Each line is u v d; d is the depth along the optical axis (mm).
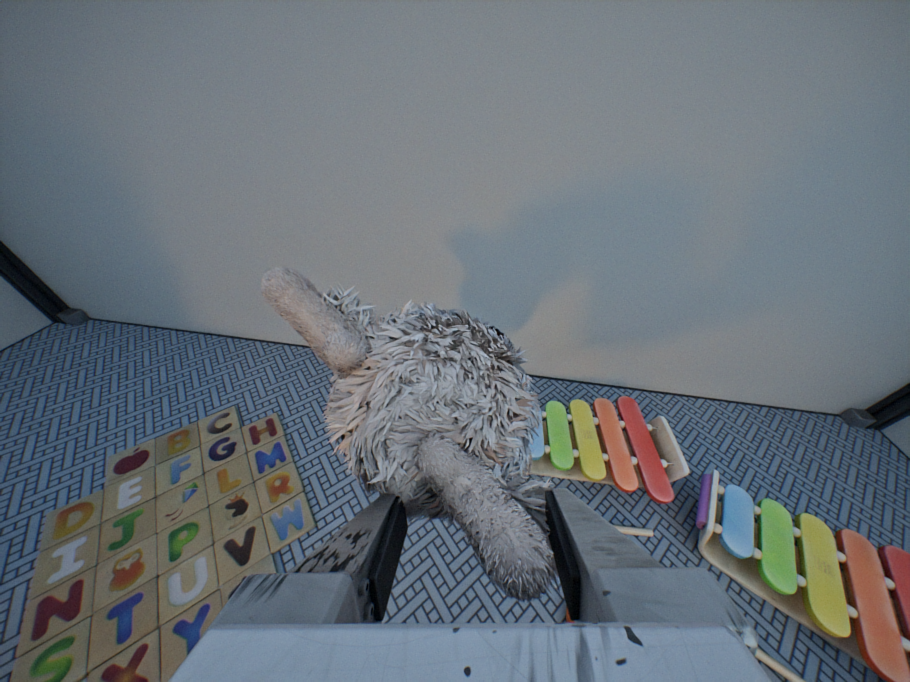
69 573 346
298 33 320
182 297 601
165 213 480
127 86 370
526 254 458
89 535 372
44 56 359
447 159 384
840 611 328
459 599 357
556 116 342
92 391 535
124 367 579
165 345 629
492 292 511
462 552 392
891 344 491
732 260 429
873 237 389
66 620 317
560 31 297
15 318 603
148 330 659
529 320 542
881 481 509
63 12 330
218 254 522
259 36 325
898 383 543
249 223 476
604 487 469
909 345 489
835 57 288
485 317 549
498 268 479
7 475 424
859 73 294
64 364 575
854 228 384
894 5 264
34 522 385
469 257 472
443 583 367
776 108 317
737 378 579
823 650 345
